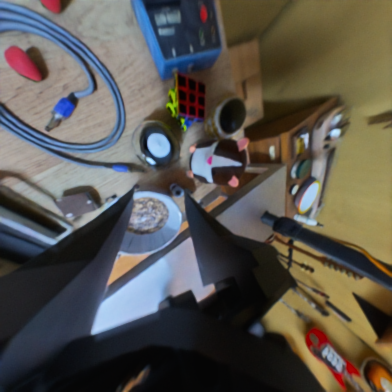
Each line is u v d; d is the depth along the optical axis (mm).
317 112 439
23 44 126
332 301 1402
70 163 175
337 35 407
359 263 250
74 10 133
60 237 182
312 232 331
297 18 453
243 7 354
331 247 290
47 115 150
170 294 379
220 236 65
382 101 410
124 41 158
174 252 322
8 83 130
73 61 145
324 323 1563
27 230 157
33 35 127
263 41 570
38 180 165
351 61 414
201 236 80
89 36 144
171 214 209
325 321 1572
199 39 166
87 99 161
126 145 199
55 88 145
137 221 191
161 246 194
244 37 501
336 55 431
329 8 391
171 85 200
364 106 445
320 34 433
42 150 154
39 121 148
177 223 199
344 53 416
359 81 423
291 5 447
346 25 384
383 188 528
